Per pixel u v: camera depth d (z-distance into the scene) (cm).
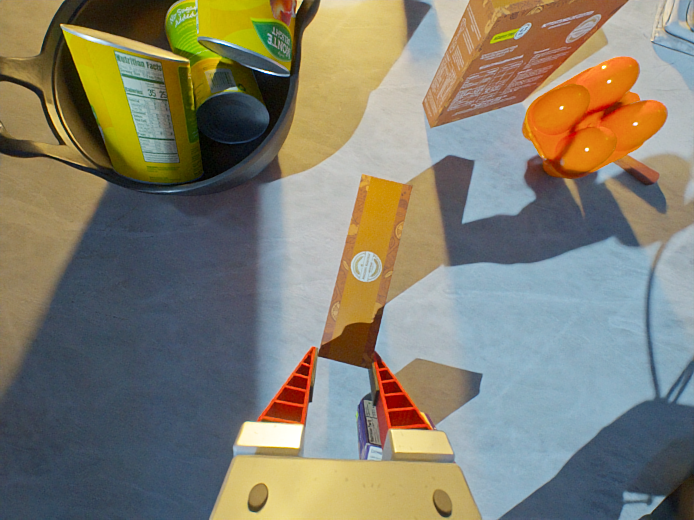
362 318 14.9
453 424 26.9
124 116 17.5
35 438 26.6
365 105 29.0
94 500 26.2
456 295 27.7
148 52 16.7
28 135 28.6
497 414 26.9
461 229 28.2
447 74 22.9
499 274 27.9
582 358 27.3
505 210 28.3
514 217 28.3
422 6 29.8
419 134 28.8
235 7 15.5
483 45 18.2
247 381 27.0
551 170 26.4
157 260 27.8
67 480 26.3
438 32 29.6
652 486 26.5
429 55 29.4
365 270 15.0
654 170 28.0
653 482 26.6
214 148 28.1
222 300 27.6
